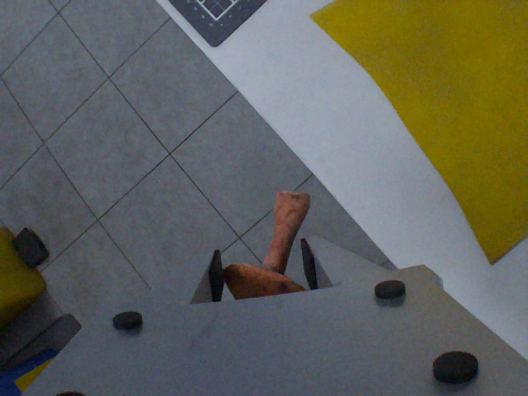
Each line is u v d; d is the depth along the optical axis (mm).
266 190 1333
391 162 412
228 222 1348
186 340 75
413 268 103
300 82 446
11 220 1548
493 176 383
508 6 400
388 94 421
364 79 430
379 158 416
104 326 85
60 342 1395
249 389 56
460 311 65
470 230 383
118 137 1481
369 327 68
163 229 1397
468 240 382
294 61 451
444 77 409
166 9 496
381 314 72
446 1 417
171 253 1379
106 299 1412
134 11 1532
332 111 434
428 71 413
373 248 1227
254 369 61
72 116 1538
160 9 1507
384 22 431
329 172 427
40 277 1466
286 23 458
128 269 1408
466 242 382
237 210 1347
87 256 1451
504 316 360
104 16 1561
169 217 1398
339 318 74
